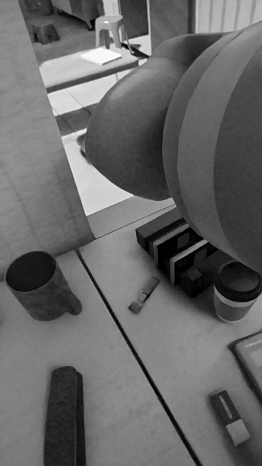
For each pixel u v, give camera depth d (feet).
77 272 1.912
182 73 0.912
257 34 0.408
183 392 1.409
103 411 1.386
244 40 0.429
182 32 11.342
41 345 1.618
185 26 11.248
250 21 9.122
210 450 1.257
